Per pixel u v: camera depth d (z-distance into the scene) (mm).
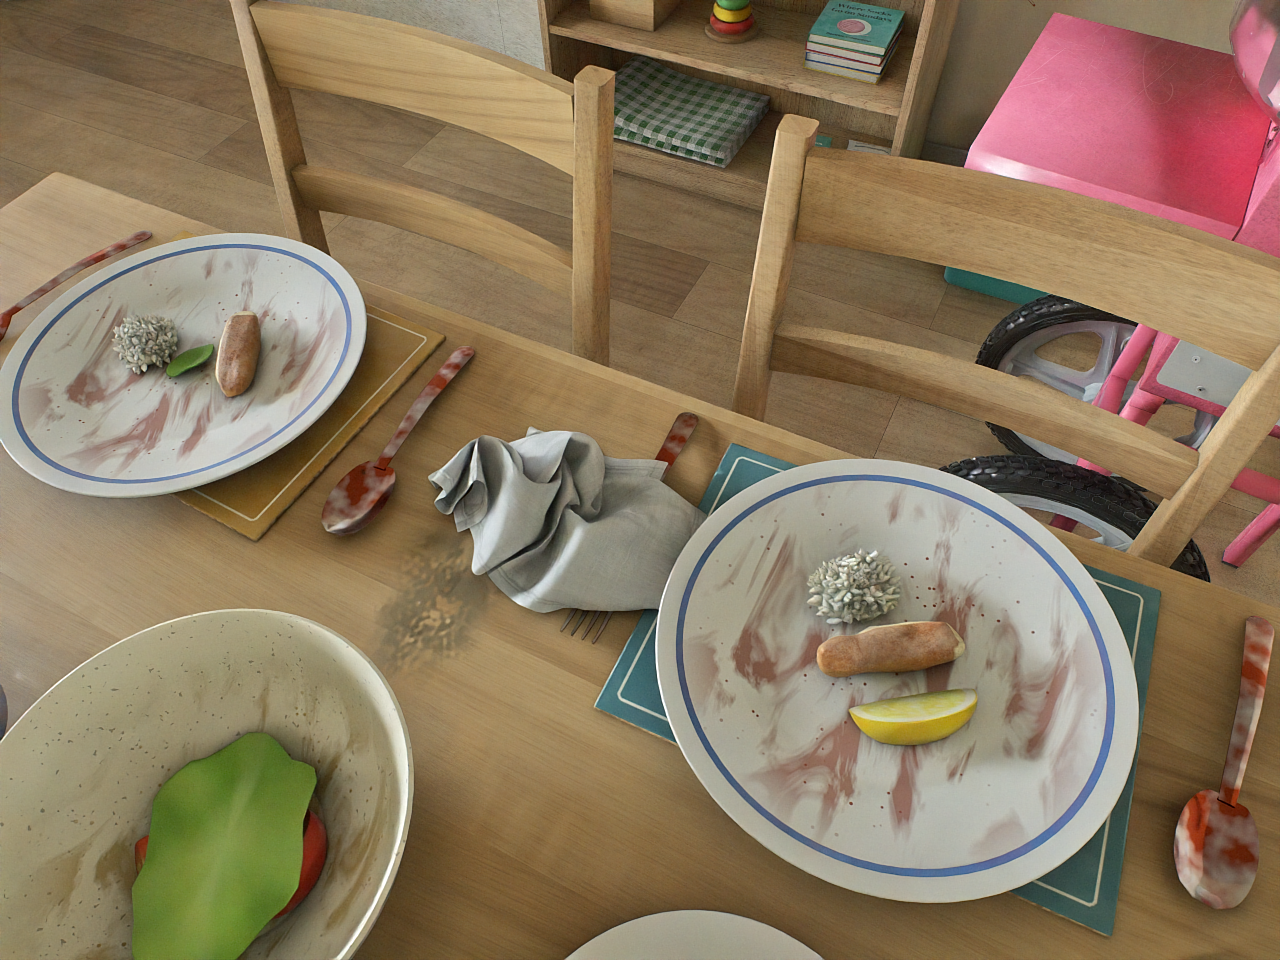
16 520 595
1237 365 855
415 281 1849
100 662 449
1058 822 442
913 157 1884
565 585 532
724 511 555
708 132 1927
